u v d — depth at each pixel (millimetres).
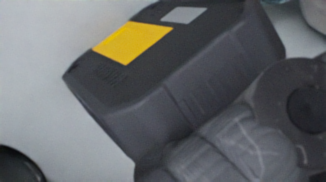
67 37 255
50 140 262
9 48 245
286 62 67
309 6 285
